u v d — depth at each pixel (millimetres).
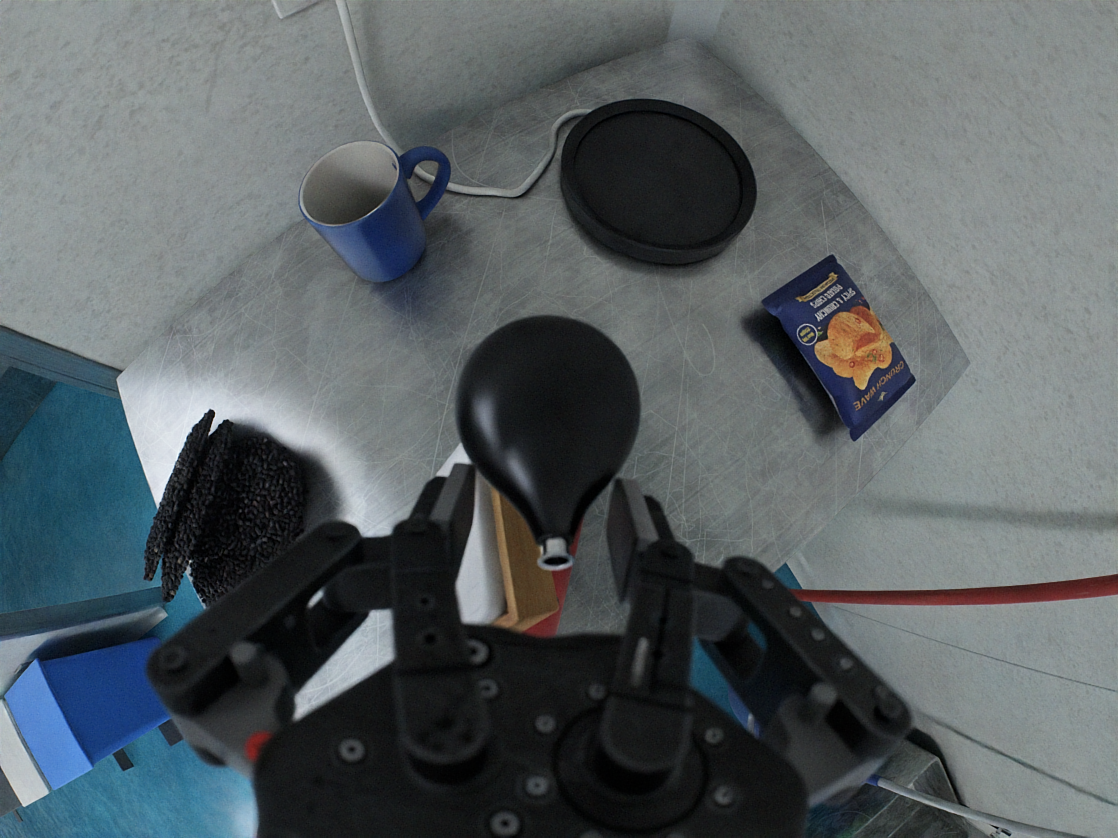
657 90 422
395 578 81
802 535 352
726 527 351
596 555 344
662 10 425
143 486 1173
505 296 374
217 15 186
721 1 405
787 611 89
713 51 477
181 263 350
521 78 433
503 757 55
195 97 229
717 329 378
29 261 204
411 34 307
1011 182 267
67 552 1103
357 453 348
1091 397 280
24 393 1072
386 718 58
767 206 402
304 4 217
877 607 933
